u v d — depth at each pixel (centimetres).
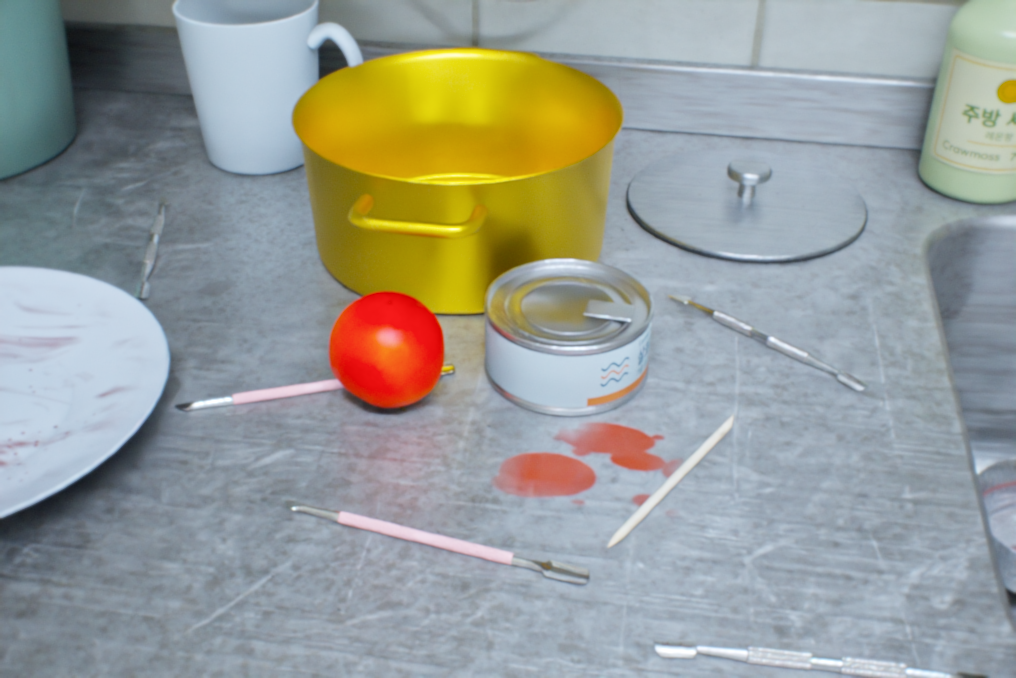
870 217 75.5
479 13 85.2
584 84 72.0
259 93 76.1
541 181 61.7
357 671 45.1
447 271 63.6
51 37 78.4
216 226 74.0
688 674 45.1
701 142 84.7
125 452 55.8
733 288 68.3
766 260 70.3
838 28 81.5
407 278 64.3
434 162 78.7
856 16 80.8
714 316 65.1
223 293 67.5
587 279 61.9
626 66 83.8
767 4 81.4
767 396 59.7
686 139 85.1
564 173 62.4
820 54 82.7
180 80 90.3
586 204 65.3
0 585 48.7
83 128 86.1
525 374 57.5
